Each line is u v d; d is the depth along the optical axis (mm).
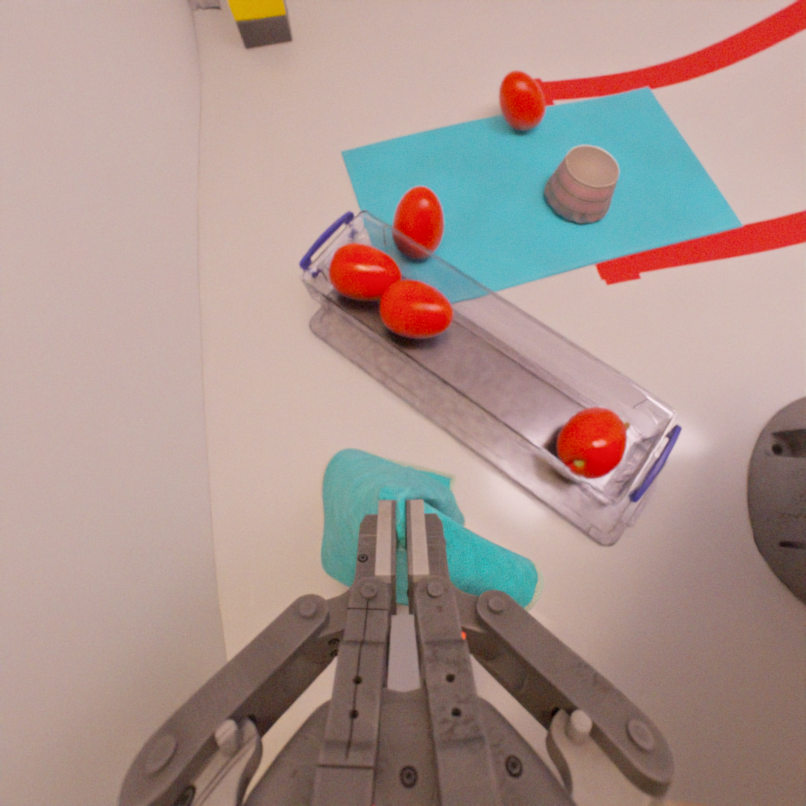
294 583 376
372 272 398
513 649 122
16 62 269
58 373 232
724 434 403
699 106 533
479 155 511
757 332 434
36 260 231
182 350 402
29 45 285
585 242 469
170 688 271
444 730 98
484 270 462
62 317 243
